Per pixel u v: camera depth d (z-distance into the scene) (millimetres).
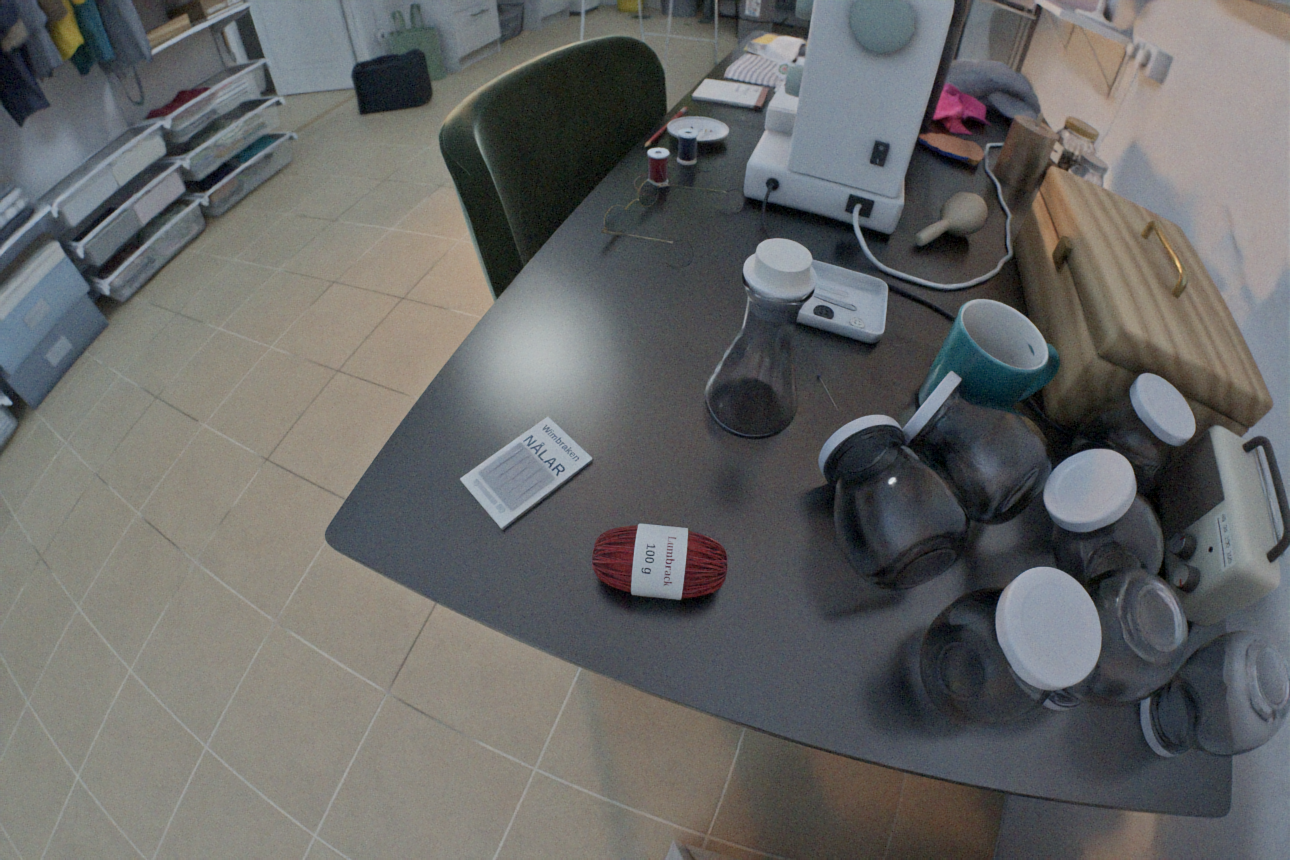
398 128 2470
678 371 459
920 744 284
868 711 299
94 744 780
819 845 787
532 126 659
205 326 1589
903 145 491
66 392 1430
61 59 937
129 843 670
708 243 569
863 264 555
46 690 825
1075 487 298
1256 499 265
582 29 2220
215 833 732
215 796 777
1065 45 1250
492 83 584
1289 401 416
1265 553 239
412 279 1674
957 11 621
